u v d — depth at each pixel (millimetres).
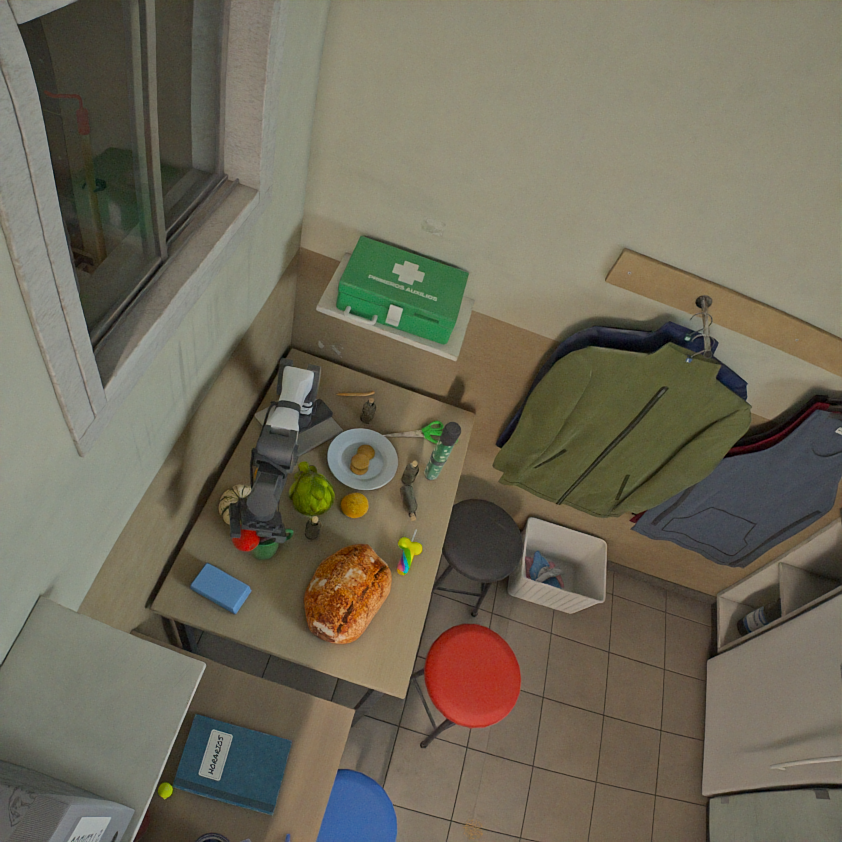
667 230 1395
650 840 2007
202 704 1315
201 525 1554
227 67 1003
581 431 1757
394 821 1516
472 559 2005
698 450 1665
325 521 1644
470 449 2218
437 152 1388
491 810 1969
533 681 2270
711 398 1531
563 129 1280
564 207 1415
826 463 1672
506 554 2046
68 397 758
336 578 1468
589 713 2246
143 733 789
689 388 1520
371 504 1707
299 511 1588
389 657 1478
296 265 1727
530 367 1830
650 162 1286
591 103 1224
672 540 2158
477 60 1213
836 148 1146
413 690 2148
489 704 1749
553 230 1467
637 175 1315
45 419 736
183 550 1506
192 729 1263
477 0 1123
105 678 816
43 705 771
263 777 1243
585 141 1287
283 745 1293
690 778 2172
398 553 1641
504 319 1713
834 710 1681
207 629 1413
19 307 608
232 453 1763
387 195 1504
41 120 515
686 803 2111
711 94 1144
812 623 1919
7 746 734
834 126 1116
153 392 1053
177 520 1457
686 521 2042
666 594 2630
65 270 652
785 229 1313
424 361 1922
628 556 2515
